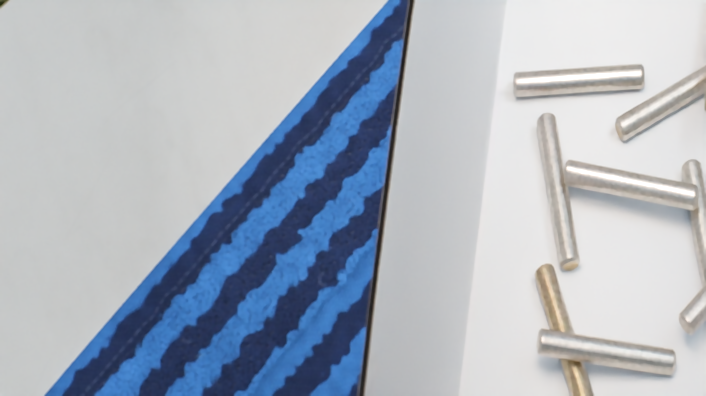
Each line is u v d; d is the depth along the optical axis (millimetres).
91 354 553
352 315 560
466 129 530
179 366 552
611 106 586
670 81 590
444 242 502
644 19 599
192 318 558
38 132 585
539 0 602
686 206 563
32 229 571
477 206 562
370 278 565
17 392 549
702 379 551
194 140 584
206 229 570
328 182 577
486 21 556
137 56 596
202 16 602
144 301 560
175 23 601
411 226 453
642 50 594
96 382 549
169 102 590
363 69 593
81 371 550
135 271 566
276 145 582
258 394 549
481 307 559
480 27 545
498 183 576
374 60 594
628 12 600
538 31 597
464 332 551
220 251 567
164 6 604
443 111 489
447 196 503
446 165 498
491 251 567
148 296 561
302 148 582
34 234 570
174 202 576
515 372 551
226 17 602
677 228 570
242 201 574
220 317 559
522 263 565
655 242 568
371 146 582
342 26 601
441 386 511
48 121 586
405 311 450
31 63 595
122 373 551
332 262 566
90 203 575
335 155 581
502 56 593
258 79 593
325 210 573
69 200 575
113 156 582
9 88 591
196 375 551
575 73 584
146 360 552
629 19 599
